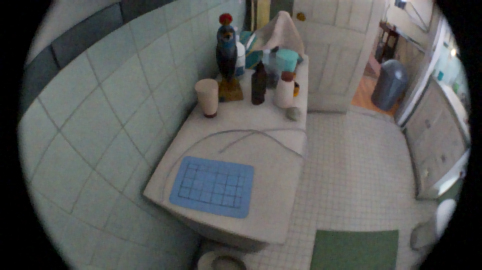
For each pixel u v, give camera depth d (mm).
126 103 319
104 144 275
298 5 1035
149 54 349
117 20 228
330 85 1531
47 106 140
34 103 114
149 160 430
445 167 723
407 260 654
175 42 427
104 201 276
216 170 426
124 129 329
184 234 723
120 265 295
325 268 814
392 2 2178
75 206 197
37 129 124
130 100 329
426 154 1044
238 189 394
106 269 239
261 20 934
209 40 609
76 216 194
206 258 766
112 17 215
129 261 336
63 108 173
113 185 305
